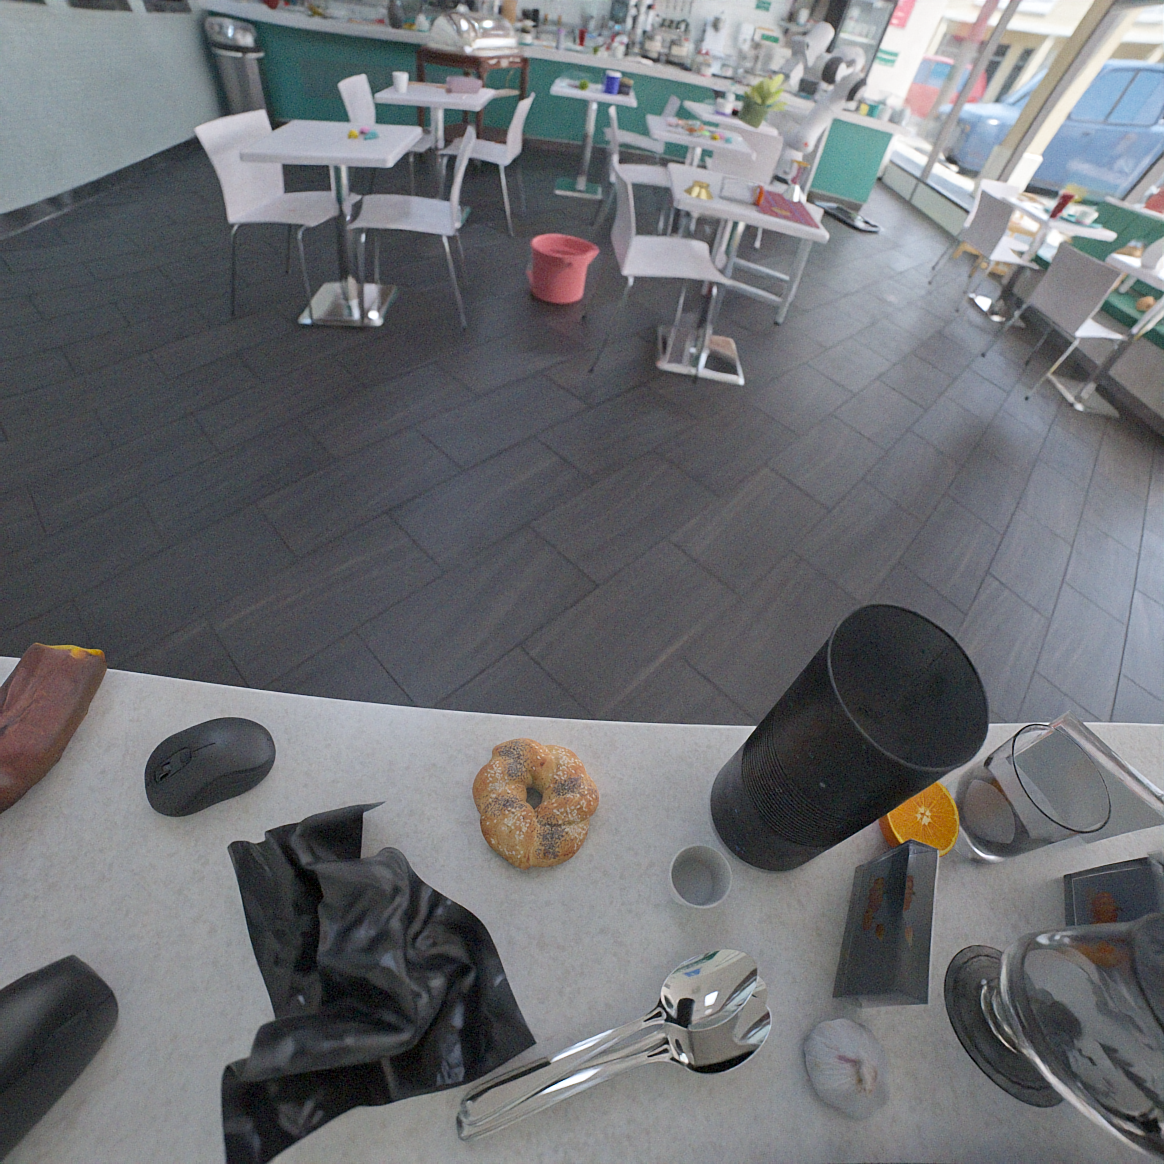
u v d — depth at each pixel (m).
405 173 4.093
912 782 0.268
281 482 1.821
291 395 2.116
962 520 2.203
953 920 0.390
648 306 2.948
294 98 4.596
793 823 0.338
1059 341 3.928
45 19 2.962
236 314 2.470
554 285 2.747
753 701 1.548
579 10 6.130
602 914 0.376
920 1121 0.310
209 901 0.338
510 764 0.411
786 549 1.934
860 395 2.706
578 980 0.345
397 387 2.217
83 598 1.436
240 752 0.377
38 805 0.354
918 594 1.892
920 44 6.314
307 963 0.321
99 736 0.392
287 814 0.386
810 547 1.958
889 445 2.460
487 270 2.998
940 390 2.933
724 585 1.795
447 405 2.179
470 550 1.748
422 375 2.287
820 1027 0.319
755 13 6.126
